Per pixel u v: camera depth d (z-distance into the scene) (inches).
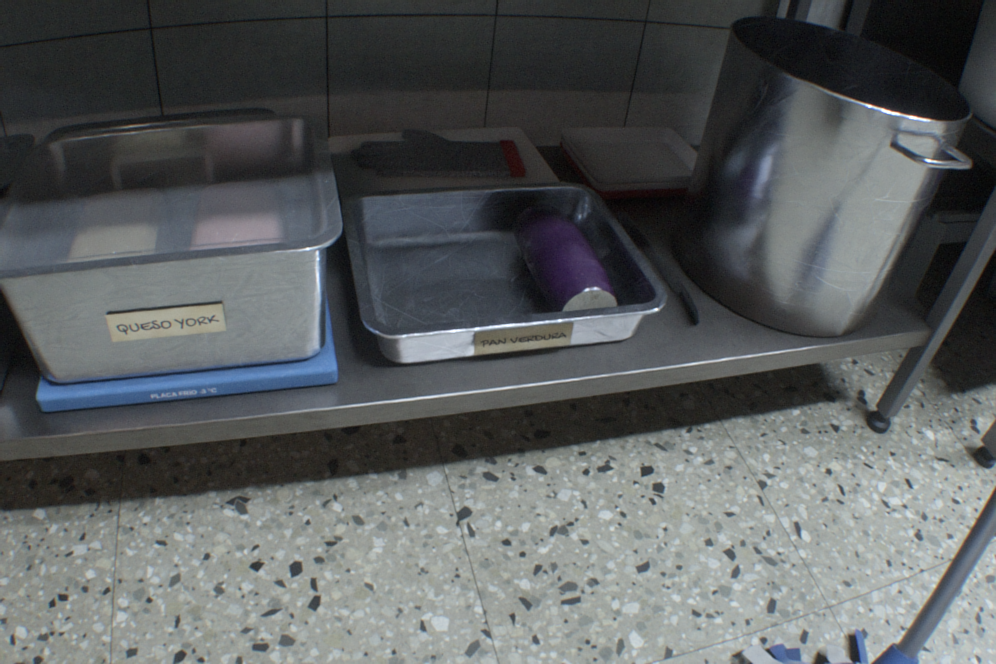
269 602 28.69
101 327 23.44
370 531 31.96
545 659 27.97
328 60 39.83
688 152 43.59
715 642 28.94
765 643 28.95
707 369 31.18
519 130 43.28
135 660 25.77
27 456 24.61
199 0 35.48
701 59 45.58
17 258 23.54
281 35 38.10
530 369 29.56
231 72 38.72
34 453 24.61
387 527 32.22
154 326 23.84
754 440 38.22
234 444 34.87
